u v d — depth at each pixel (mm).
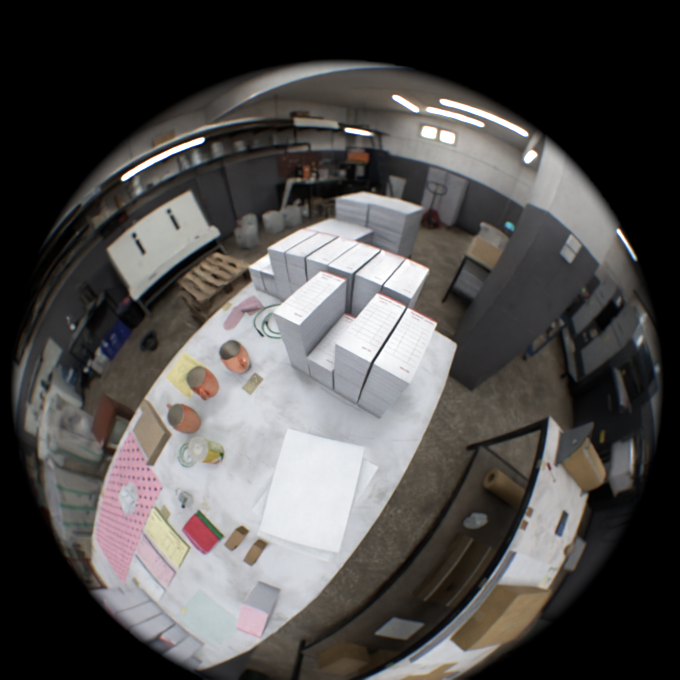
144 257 1605
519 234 737
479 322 1146
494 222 2850
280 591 371
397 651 448
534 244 496
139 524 390
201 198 1917
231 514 480
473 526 959
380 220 1770
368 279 502
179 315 2106
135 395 1606
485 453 1239
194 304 1593
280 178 2736
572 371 1596
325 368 537
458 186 2347
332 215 3405
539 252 504
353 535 471
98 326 1601
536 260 552
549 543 356
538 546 373
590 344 1301
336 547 393
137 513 410
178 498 477
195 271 1647
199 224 2021
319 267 555
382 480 542
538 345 2037
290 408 633
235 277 1566
